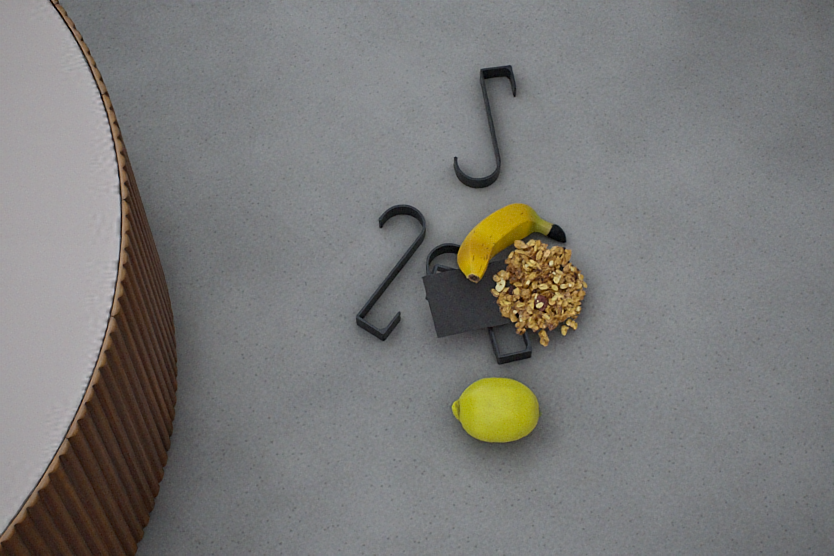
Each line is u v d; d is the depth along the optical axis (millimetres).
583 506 1886
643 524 1875
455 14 2200
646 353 1971
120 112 2137
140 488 1811
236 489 1901
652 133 2111
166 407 1889
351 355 1976
